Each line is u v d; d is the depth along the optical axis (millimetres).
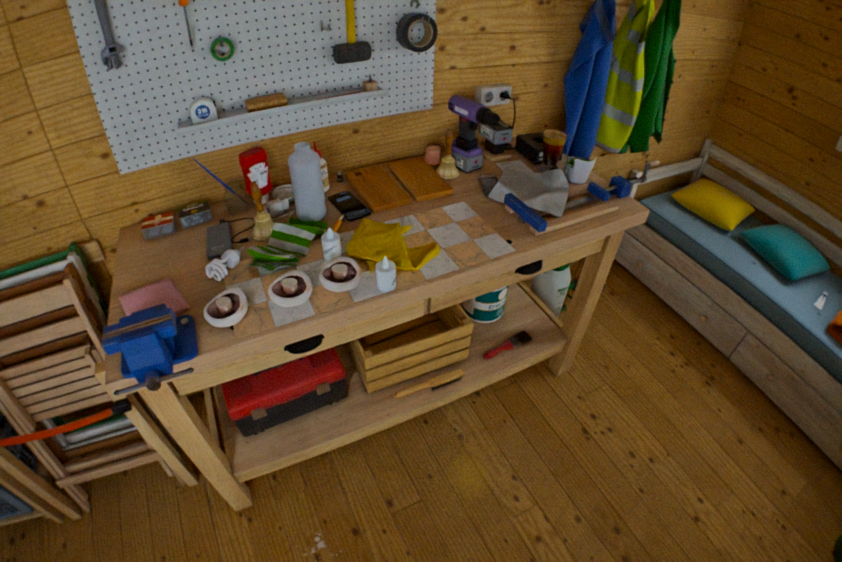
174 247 1122
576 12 1451
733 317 1807
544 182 1391
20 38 783
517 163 1498
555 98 1661
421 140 1514
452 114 1504
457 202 1298
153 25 916
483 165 1488
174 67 1002
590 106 1609
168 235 1165
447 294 1168
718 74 2049
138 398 1289
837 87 1552
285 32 1080
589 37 1437
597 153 1976
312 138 1331
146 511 1339
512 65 1484
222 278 1027
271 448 1335
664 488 1428
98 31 859
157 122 1063
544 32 1453
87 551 1187
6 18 741
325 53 1164
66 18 817
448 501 1439
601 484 1464
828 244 1789
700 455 1518
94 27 848
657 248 2151
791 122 1843
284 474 1503
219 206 1280
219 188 1286
